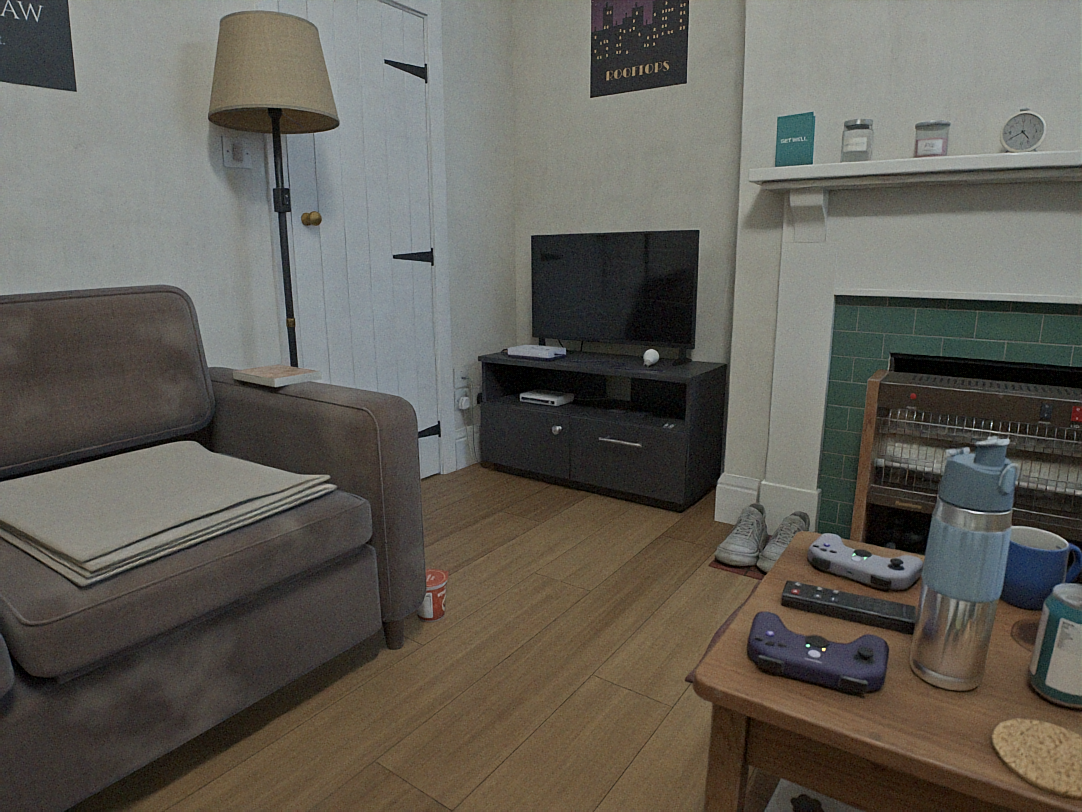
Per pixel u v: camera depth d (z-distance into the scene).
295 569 1.122
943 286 1.646
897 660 0.698
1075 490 1.365
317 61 1.620
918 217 1.650
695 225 2.405
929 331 1.709
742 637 0.753
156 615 0.924
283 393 1.443
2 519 1.018
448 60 2.427
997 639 0.729
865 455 1.632
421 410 2.551
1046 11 1.431
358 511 1.229
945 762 0.546
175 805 1.006
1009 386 1.509
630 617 1.587
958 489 0.611
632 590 1.721
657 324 2.386
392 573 1.345
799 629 0.766
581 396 2.732
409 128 2.316
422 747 1.152
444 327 2.578
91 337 1.315
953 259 1.621
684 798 1.031
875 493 1.635
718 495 2.160
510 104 2.758
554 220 2.763
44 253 1.445
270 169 1.875
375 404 1.288
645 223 2.521
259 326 1.932
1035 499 1.518
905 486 1.576
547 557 1.922
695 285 2.274
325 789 1.051
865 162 1.583
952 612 0.626
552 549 1.976
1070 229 1.462
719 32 2.216
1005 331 1.604
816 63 1.754
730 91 2.235
